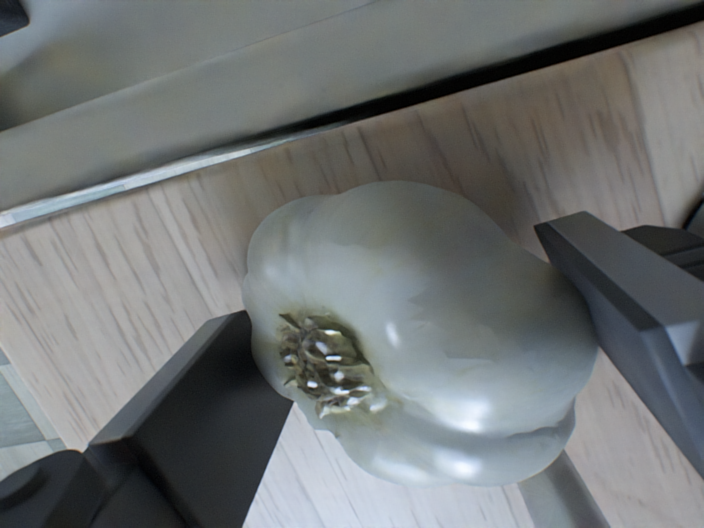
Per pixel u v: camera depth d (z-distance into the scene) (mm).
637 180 75
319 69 94
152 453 52
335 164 81
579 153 75
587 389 87
